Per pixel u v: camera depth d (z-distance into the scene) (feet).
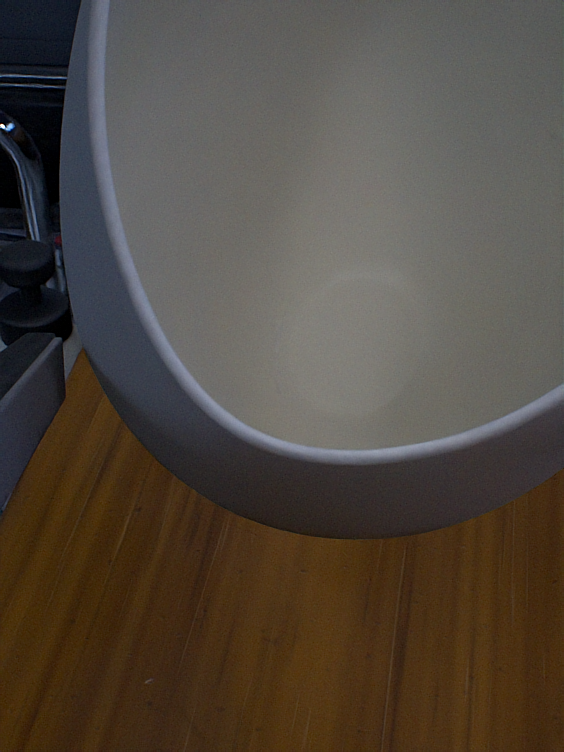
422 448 0.508
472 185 0.814
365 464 0.509
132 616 1.325
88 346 0.584
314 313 0.832
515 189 0.797
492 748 1.183
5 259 1.953
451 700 1.228
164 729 1.210
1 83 4.921
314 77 0.783
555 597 1.329
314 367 0.818
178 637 1.301
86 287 0.540
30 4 4.897
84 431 1.568
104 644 1.296
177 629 1.309
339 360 0.821
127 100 0.667
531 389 0.727
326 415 0.805
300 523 0.572
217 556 1.391
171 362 0.501
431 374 0.812
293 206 0.818
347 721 1.212
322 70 0.782
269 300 0.819
